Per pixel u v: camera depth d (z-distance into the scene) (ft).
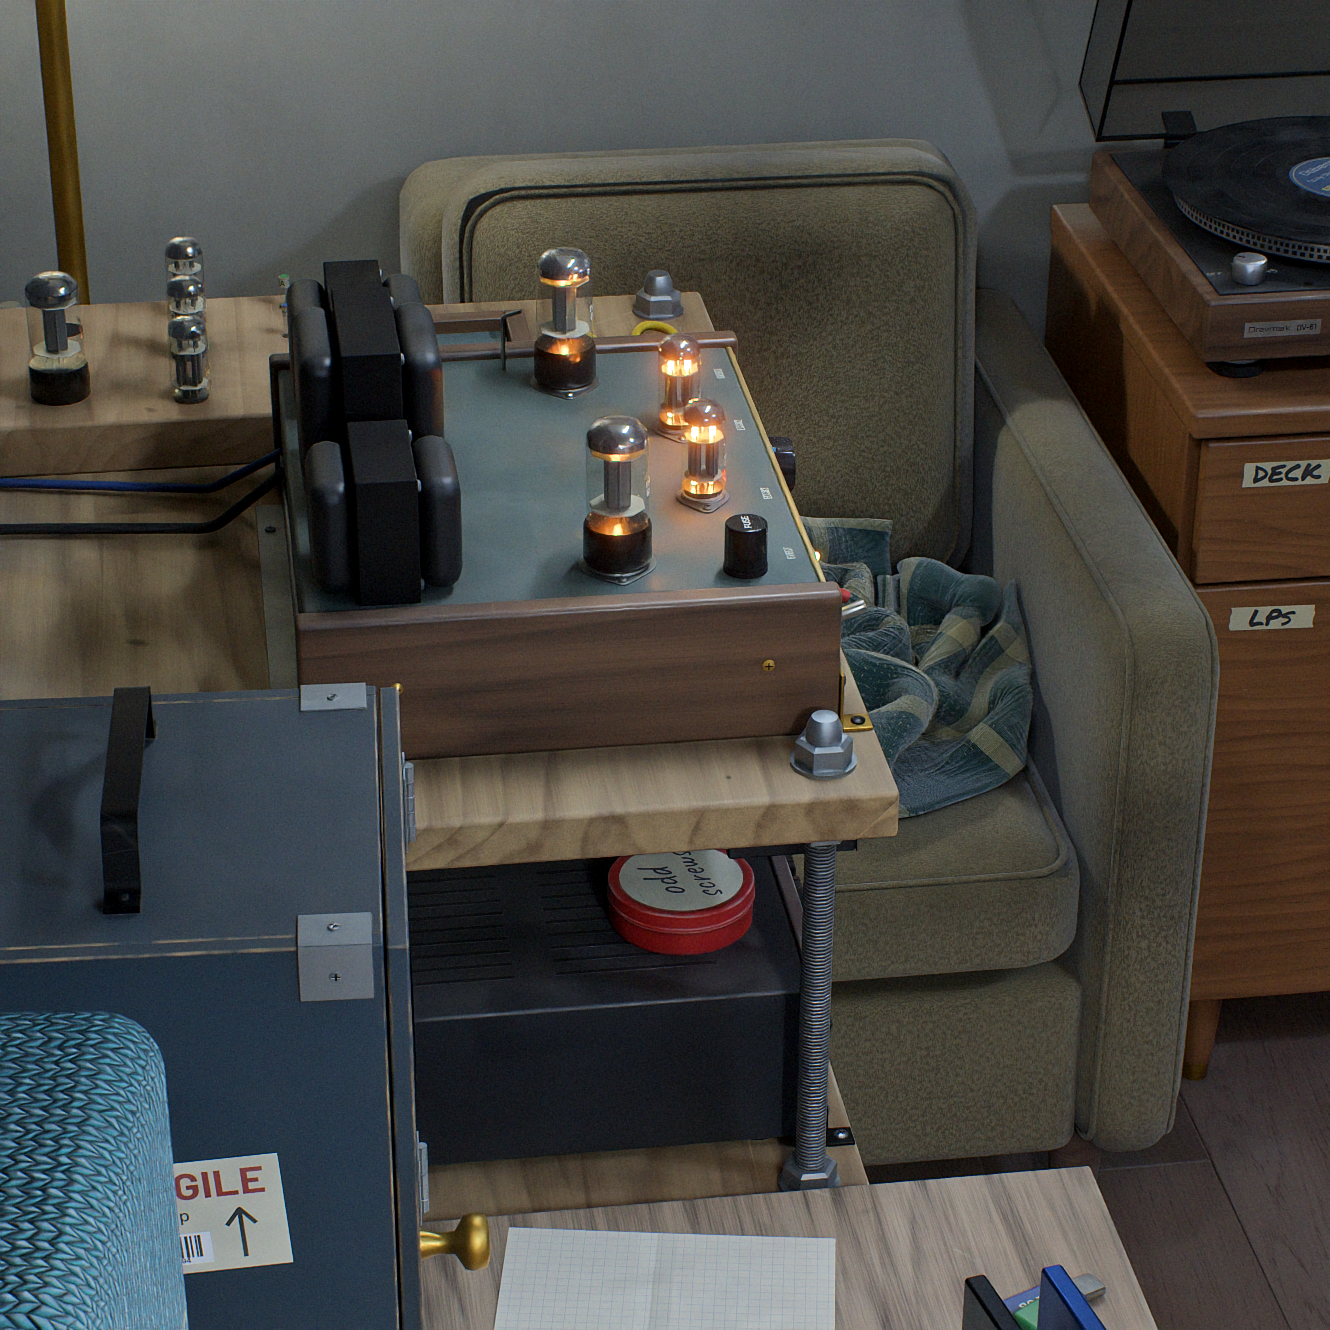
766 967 5.354
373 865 3.959
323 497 4.856
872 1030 8.101
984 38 9.234
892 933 7.852
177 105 8.999
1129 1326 4.763
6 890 3.906
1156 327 8.663
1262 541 8.381
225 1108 3.900
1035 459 8.490
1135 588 7.799
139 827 4.032
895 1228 4.956
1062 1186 5.047
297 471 5.339
